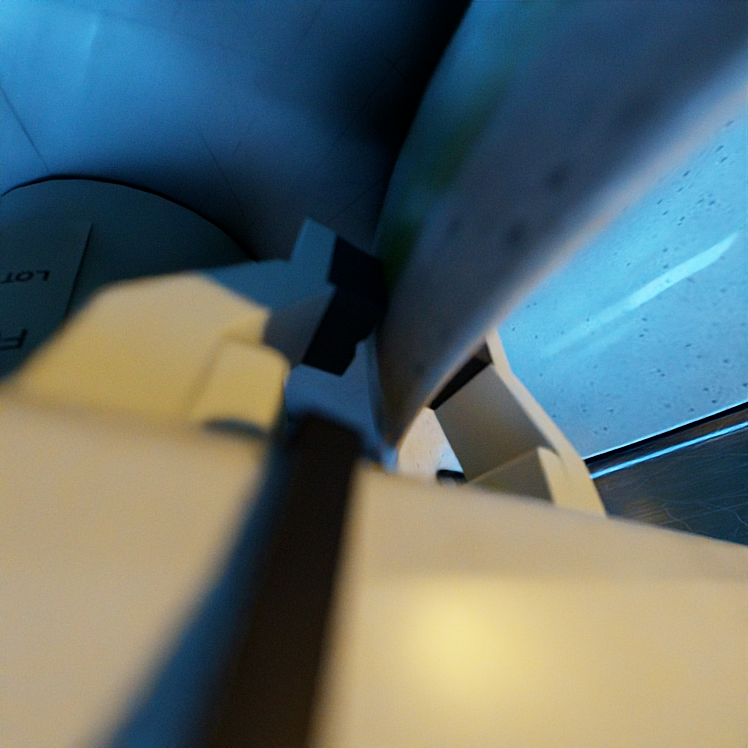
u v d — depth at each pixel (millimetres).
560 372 183
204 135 75
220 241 90
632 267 150
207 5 59
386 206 53
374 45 70
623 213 123
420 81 77
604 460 239
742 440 198
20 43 57
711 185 119
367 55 71
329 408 219
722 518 196
